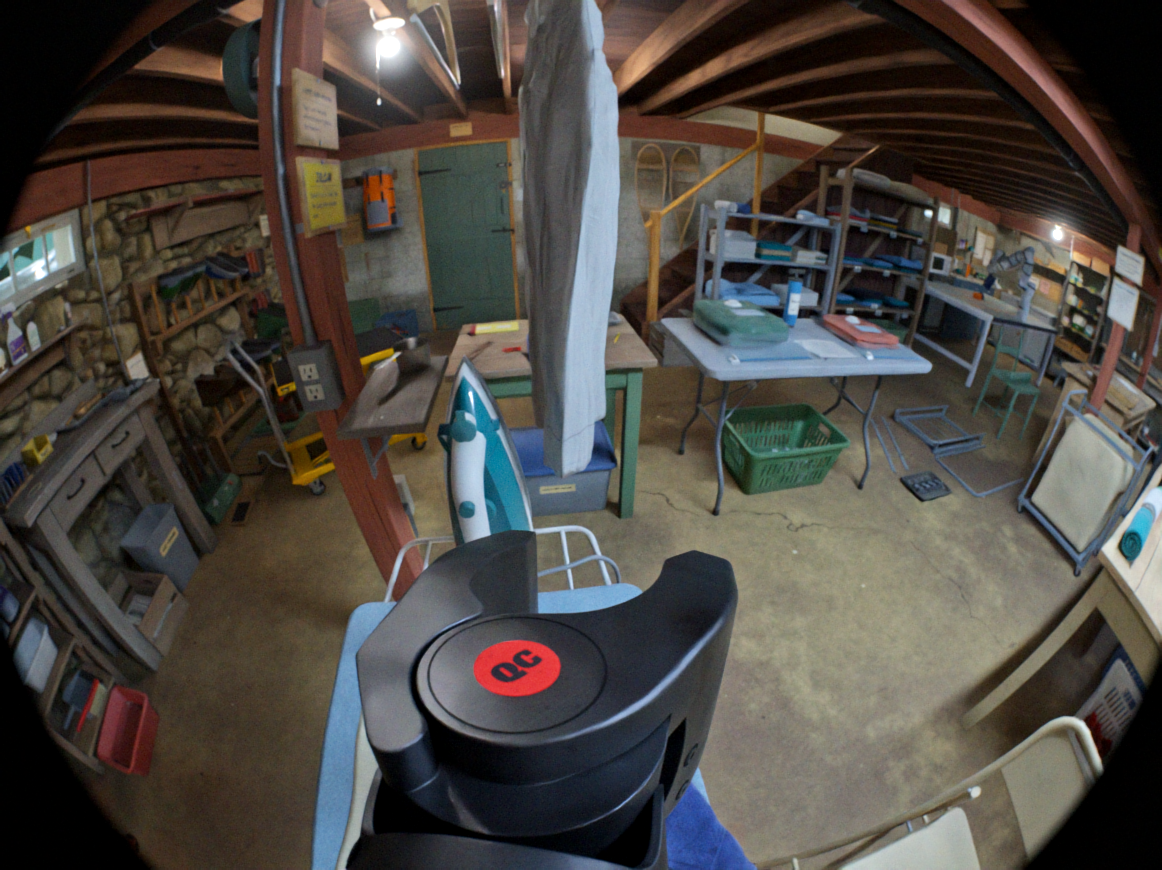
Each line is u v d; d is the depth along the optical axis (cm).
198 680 99.6
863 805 74.9
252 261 245.4
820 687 112.3
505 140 326.7
